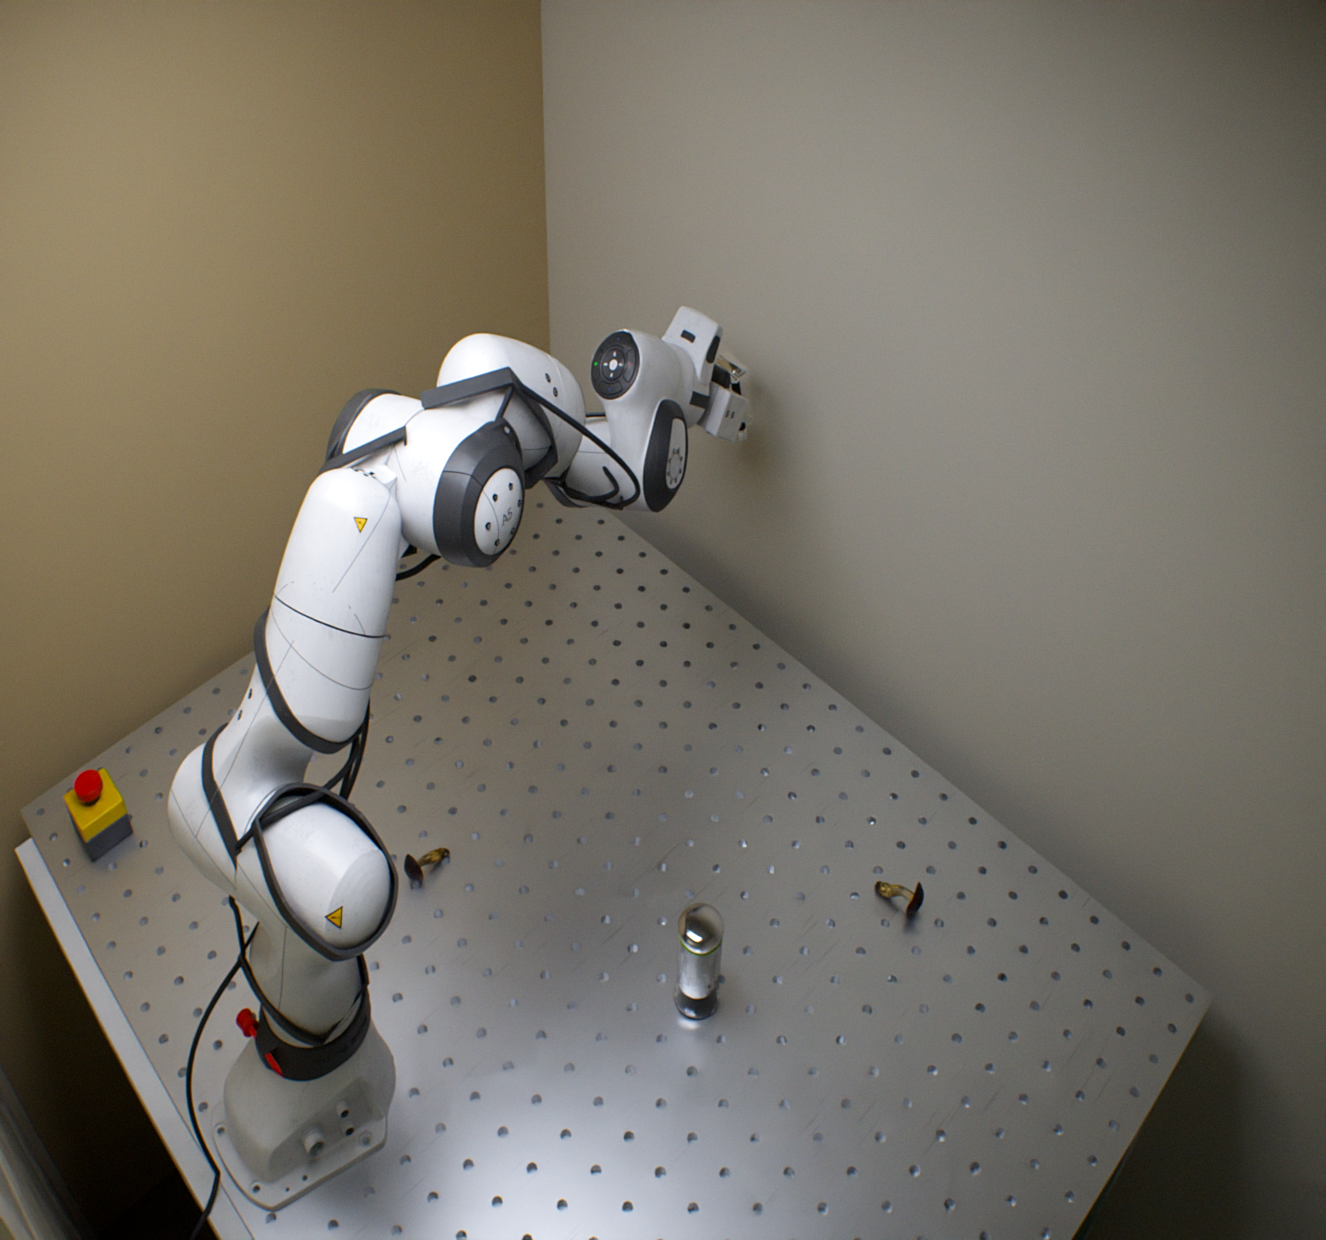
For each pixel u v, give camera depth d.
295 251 1.637
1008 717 1.639
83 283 1.407
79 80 1.293
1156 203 1.193
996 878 1.533
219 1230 1.200
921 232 1.442
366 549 1.047
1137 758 1.492
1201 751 1.411
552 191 1.940
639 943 1.465
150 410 1.557
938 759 1.776
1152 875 1.541
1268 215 1.100
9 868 1.641
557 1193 1.248
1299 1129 1.484
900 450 1.606
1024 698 1.604
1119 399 1.322
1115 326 1.290
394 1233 1.222
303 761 1.132
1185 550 1.328
